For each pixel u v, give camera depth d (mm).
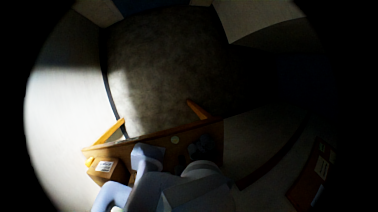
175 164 441
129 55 787
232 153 592
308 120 397
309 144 222
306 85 457
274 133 581
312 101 395
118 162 355
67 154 201
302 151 246
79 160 286
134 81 910
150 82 949
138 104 1008
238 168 456
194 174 102
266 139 570
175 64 923
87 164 306
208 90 1084
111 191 121
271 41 466
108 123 764
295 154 281
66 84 245
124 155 379
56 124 161
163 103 1055
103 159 346
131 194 60
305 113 515
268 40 471
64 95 238
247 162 468
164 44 816
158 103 1046
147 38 750
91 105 545
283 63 785
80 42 255
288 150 341
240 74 1066
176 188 67
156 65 893
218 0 413
